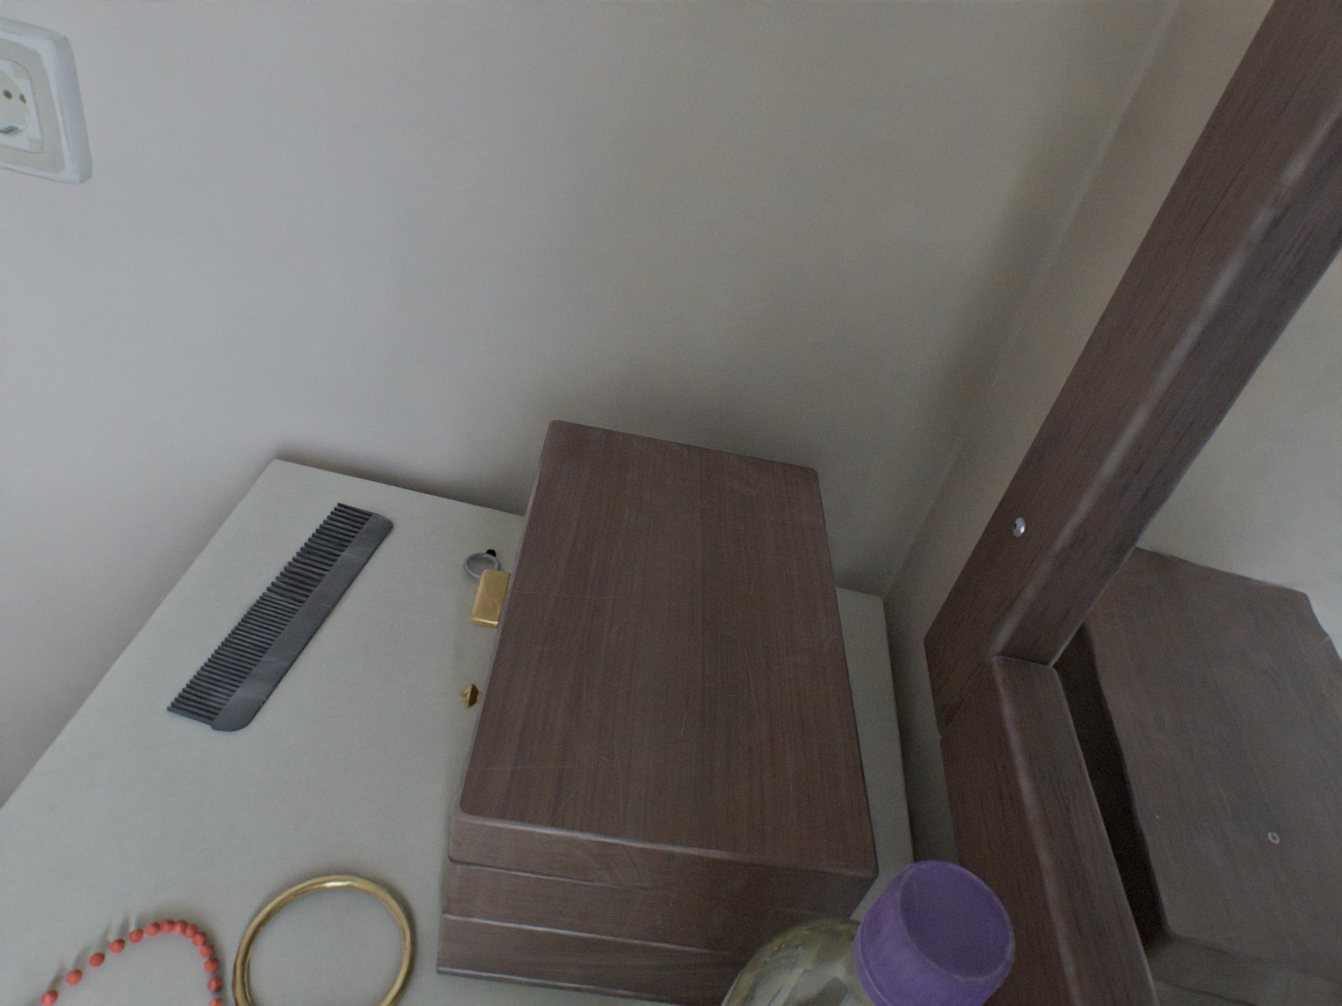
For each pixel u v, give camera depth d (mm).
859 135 480
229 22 476
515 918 338
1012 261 512
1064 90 457
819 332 550
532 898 329
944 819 480
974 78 458
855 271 525
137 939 352
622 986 370
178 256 562
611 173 505
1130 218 428
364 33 473
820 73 464
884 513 626
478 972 368
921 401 571
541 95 484
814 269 527
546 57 472
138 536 712
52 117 501
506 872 318
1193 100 395
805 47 457
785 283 534
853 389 571
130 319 593
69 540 723
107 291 582
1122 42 441
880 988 205
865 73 461
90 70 498
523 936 346
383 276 556
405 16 466
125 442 656
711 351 565
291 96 496
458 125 497
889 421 582
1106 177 464
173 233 552
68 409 643
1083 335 450
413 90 488
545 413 605
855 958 215
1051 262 510
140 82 499
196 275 568
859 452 599
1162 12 432
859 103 470
